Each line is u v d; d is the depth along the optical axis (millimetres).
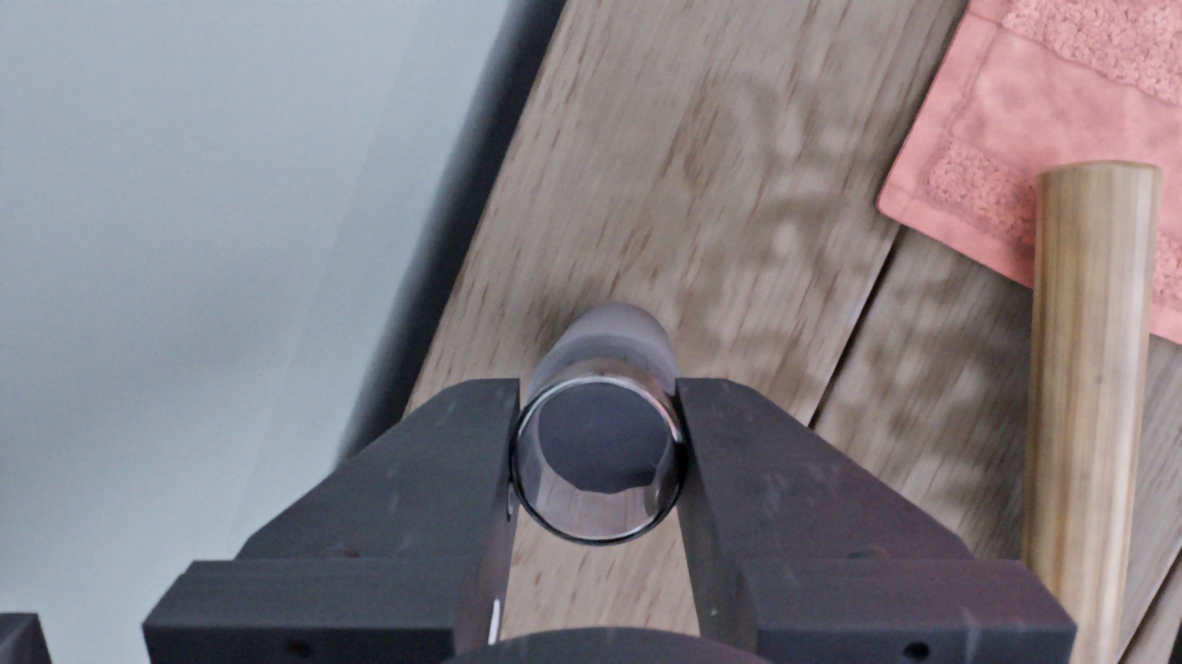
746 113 249
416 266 279
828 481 125
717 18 247
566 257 259
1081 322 220
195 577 92
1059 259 222
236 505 195
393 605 88
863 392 256
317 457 264
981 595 88
